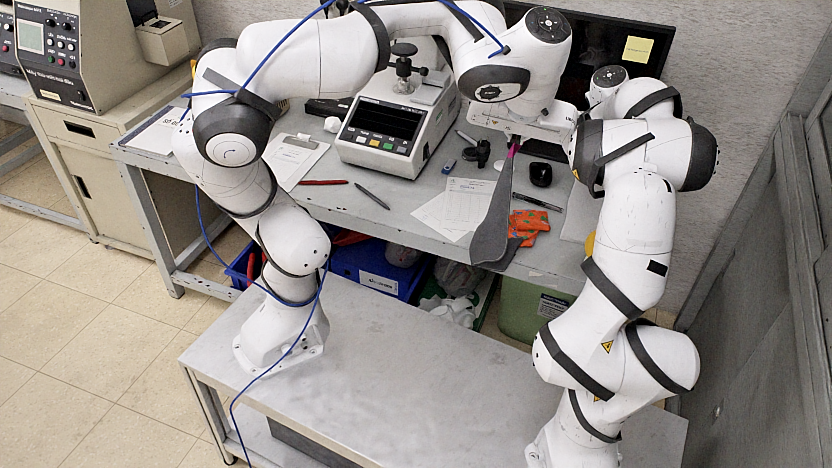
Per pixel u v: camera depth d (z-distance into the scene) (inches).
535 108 37.93
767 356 42.55
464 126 68.92
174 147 35.47
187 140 34.98
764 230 54.46
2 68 74.33
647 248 32.37
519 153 65.02
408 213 56.92
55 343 75.46
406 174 59.40
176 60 71.99
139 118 68.63
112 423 67.43
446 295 75.87
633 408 36.61
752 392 43.48
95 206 81.47
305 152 63.93
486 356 52.26
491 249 51.13
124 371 72.56
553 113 40.17
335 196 58.60
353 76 32.18
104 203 80.19
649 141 34.13
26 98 70.50
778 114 59.92
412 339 53.46
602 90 49.22
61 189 98.55
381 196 58.78
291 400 48.55
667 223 32.33
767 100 59.46
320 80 31.83
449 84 63.07
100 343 75.59
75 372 72.34
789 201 46.50
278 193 43.98
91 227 84.54
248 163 33.35
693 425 59.32
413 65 64.29
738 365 50.99
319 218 58.72
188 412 68.60
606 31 55.51
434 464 44.78
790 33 55.06
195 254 82.02
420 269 76.35
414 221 56.06
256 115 31.74
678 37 58.79
